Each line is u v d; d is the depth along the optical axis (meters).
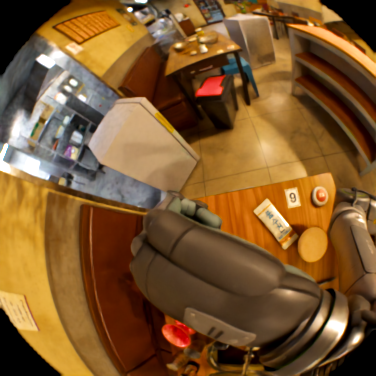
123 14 0.688
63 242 0.441
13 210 0.206
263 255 0.055
